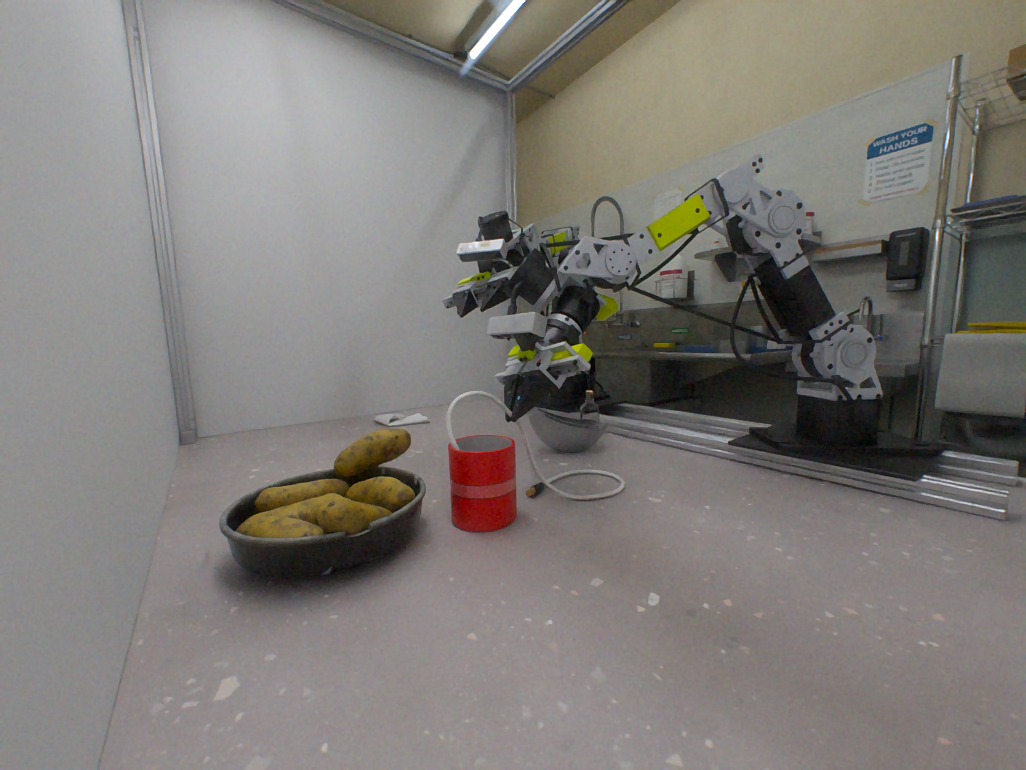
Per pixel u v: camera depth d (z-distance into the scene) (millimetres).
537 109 3457
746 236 589
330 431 985
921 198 1635
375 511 391
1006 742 218
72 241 281
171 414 785
